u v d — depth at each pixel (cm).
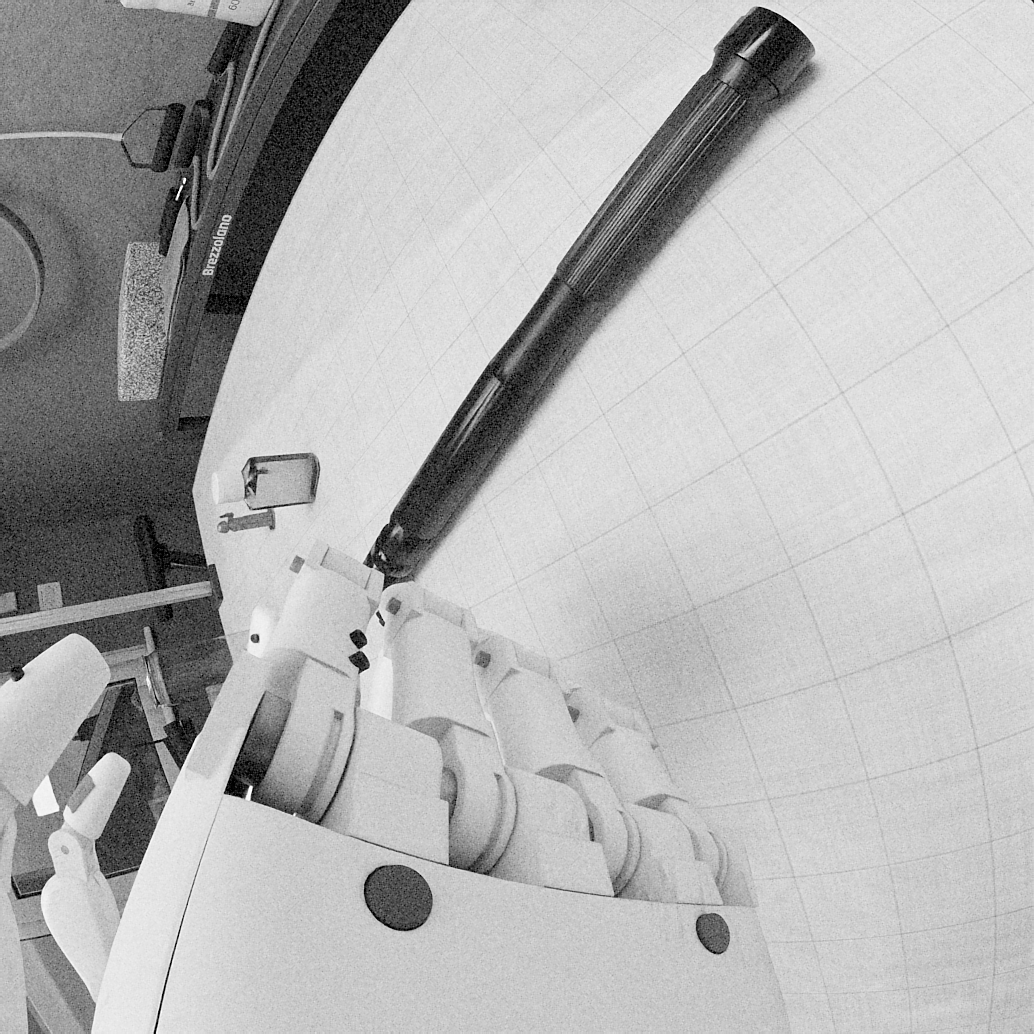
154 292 61.0
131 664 141.0
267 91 32.0
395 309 29.7
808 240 13.5
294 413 42.3
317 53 52.2
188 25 37.5
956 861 11.0
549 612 23.9
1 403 75.8
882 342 12.5
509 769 5.9
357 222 32.1
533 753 7.2
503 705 8.7
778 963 16.0
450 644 8.4
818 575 15.1
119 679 136.0
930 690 12.4
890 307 12.1
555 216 20.5
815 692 15.3
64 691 5.3
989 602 10.9
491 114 22.1
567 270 17.6
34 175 42.8
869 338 12.8
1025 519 9.9
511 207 22.2
